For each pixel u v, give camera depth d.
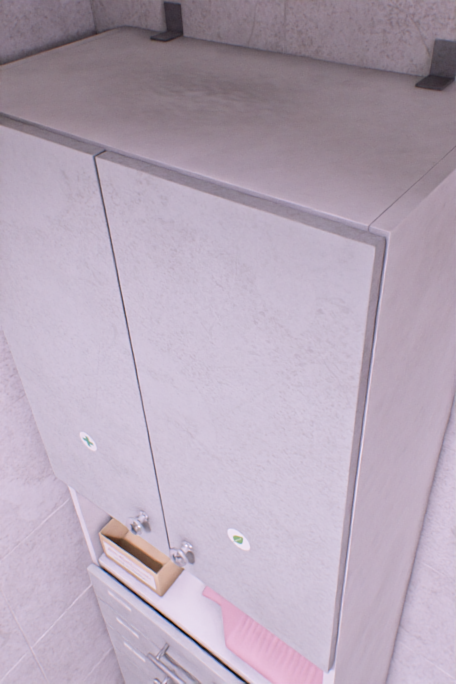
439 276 0.622
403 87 0.697
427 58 0.713
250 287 0.559
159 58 0.820
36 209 0.713
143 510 1.005
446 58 0.696
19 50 0.907
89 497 1.132
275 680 1.149
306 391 0.589
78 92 0.729
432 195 0.511
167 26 0.906
